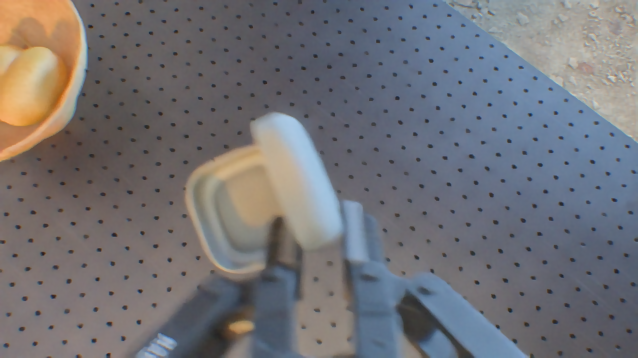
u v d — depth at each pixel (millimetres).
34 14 499
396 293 137
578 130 547
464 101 556
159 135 543
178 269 502
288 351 109
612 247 510
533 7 1620
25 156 536
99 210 519
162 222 516
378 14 588
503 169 534
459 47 576
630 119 1508
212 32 581
